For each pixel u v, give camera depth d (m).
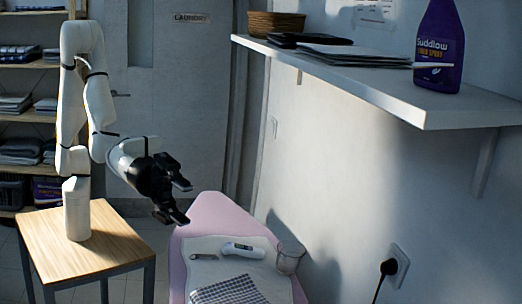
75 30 0.985
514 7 0.344
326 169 1.057
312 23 1.193
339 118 0.990
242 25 2.582
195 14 2.538
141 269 2.270
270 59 1.681
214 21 2.545
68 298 1.983
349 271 0.824
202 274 0.992
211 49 2.586
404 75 0.527
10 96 2.702
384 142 0.744
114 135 0.912
